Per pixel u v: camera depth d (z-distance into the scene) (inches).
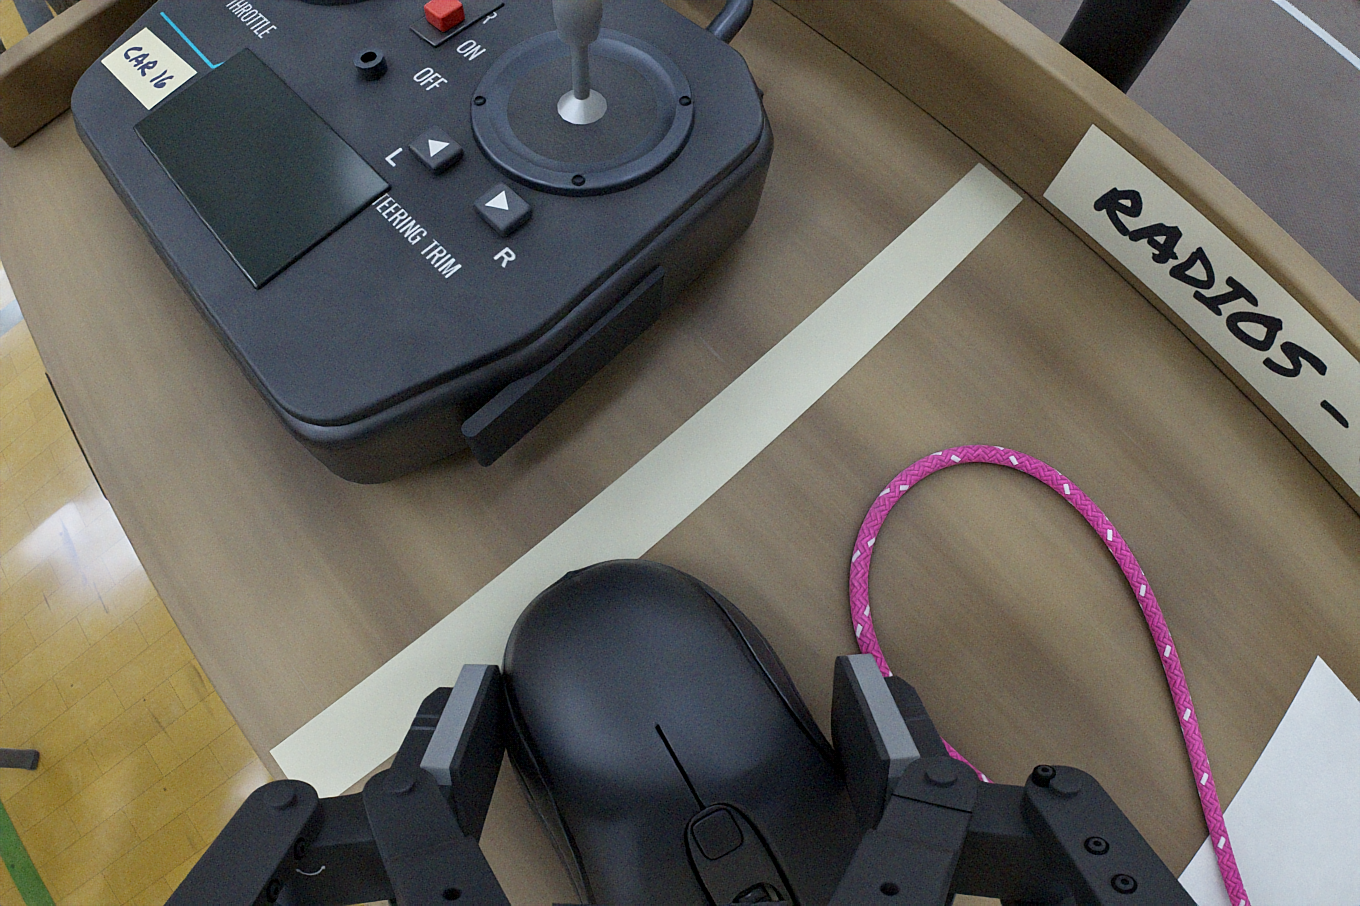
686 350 8.15
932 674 6.62
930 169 9.07
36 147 9.91
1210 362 7.81
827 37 9.99
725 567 7.17
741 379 7.97
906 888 3.13
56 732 39.87
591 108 7.21
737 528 7.33
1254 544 6.86
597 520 7.41
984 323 8.15
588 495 7.53
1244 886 5.36
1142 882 2.99
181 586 7.22
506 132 7.23
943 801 3.93
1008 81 8.05
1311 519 6.91
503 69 7.49
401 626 7.03
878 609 6.92
